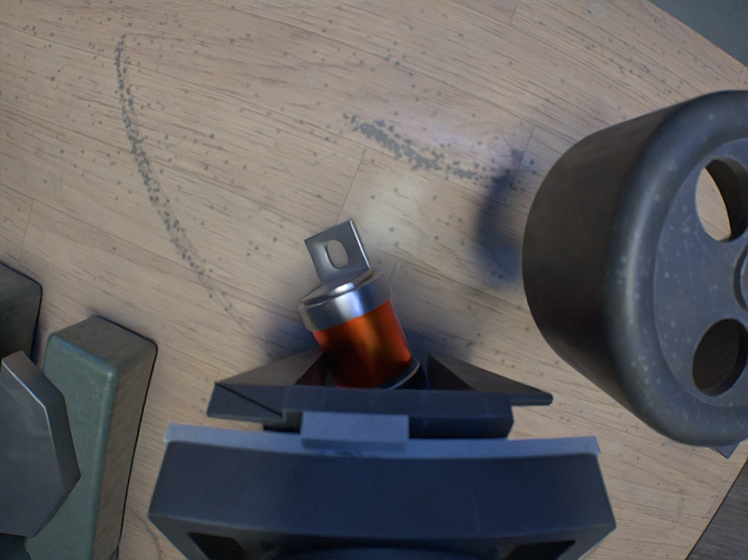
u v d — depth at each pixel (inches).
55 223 7.96
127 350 7.41
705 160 3.28
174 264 8.17
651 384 3.41
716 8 37.30
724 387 3.66
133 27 7.48
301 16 7.62
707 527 9.51
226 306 8.31
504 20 7.74
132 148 7.83
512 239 8.32
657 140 3.23
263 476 3.42
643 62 7.90
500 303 8.47
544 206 4.92
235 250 8.18
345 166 8.04
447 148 8.05
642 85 7.97
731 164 3.42
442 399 3.92
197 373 8.47
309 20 7.64
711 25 37.56
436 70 7.85
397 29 7.72
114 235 8.05
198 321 8.33
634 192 3.25
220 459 3.50
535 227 5.05
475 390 4.38
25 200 7.85
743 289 3.37
